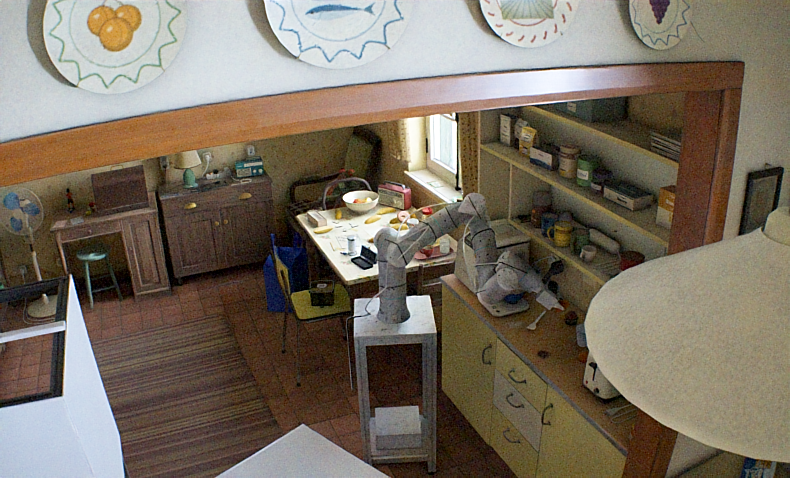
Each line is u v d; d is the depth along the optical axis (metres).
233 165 5.496
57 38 0.892
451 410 3.833
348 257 4.045
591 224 2.948
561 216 3.057
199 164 5.131
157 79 0.999
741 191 1.659
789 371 0.373
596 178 2.686
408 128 4.641
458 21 1.162
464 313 3.360
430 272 3.626
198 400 3.943
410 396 3.973
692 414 0.386
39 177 0.966
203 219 5.190
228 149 5.426
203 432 3.661
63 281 2.194
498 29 1.174
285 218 5.797
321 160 5.792
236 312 4.958
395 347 4.475
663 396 0.404
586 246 2.740
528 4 1.194
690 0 1.320
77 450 1.634
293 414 3.834
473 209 2.894
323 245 4.217
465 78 1.195
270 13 1.008
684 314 0.438
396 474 3.351
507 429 3.113
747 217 1.688
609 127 2.461
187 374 4.200
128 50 0.956
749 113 1.562
